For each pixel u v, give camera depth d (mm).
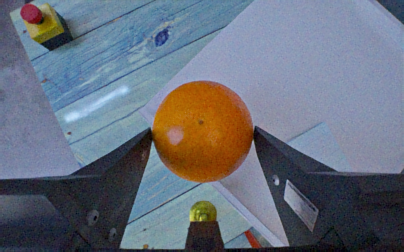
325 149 170
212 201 410
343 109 183
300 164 79
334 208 58
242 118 107
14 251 53
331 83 184
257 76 180
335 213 57
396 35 188
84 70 416
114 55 423
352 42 190
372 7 186
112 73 420
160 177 408
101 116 410
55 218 54
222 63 179
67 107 407
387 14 183
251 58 181
